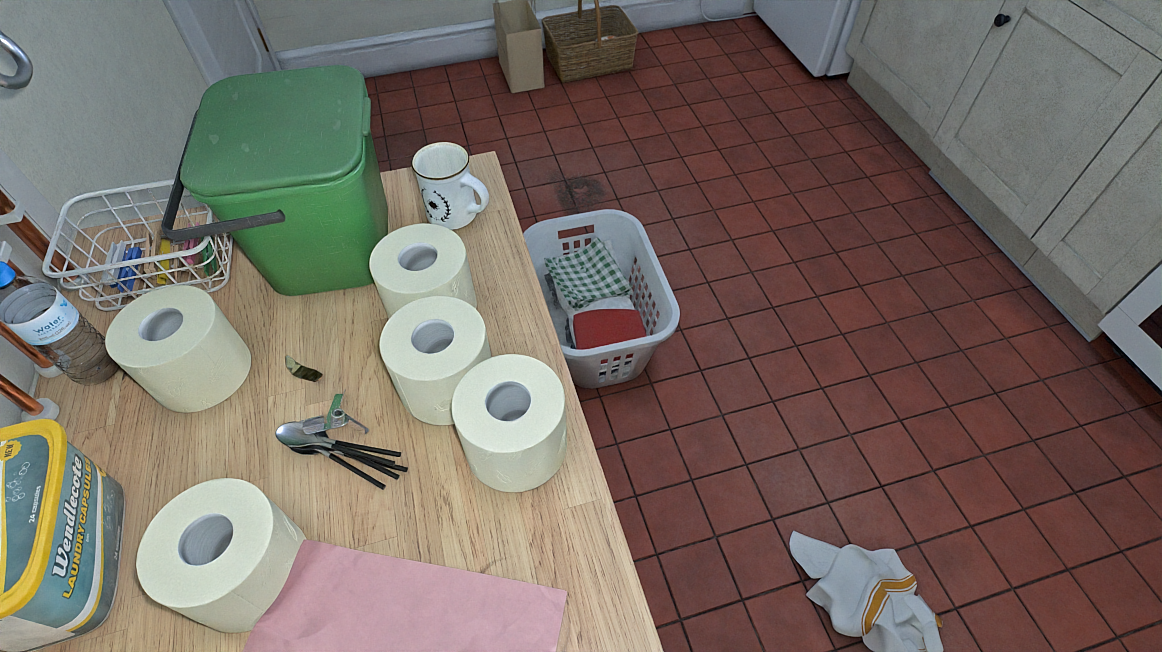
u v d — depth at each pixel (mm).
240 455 703
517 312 820
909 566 1510
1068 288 1918
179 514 565
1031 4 1759
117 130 1134
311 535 649
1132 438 1703
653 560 1524
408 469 691
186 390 704
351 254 792
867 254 2112
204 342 685
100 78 1117
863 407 1767
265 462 698
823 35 2537
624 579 620
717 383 1819
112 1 1238
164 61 1430
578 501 668
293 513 663
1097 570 1500
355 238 773
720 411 1768
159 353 670
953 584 1484
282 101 757
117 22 1238
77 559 570
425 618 600
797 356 1871
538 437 607
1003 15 1820
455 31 2718
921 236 2160
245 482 583
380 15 2602
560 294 1850
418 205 942
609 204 2269
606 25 2835
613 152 2443
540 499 670
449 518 658
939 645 1372
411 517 659
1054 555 1521
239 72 2059
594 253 1879
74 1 1090
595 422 1747
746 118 2570
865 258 2101
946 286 2026
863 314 1962
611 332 1725
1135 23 1521
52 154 922
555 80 2738
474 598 610
